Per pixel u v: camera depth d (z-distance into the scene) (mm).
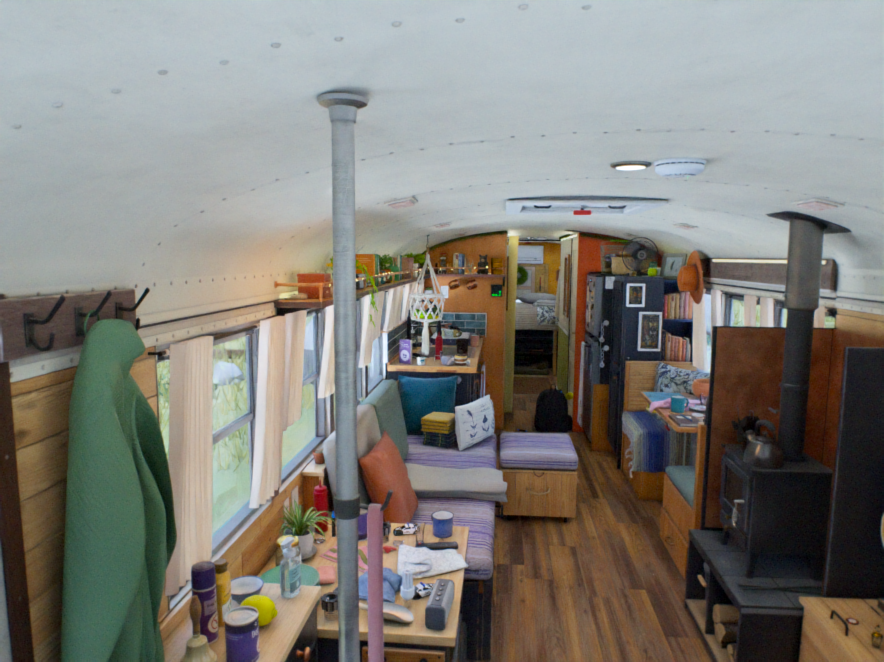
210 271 1732
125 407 1185
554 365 8836
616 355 5032
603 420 5390
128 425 1186
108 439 1113
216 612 1494
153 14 530
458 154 1445
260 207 1577
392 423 3460
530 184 2183
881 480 2202
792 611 2287
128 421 1187
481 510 3026
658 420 4525
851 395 2178
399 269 4201
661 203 2605
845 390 2178
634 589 3167
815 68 840
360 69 758
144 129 824
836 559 2249
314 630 1733
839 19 667
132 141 856
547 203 2649
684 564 3193
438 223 3635
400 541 2366
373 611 924
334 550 2274
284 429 2270
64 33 531
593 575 3308
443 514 2474
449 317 6027
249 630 1391
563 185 2252
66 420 1163
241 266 1932
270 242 2029
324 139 1096
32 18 495
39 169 836
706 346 4538
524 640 2738
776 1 623
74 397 1108
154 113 776
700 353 4583
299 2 554
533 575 3306
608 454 5361
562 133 1282
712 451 2867
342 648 936
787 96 986
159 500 1238
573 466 3858
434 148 1329
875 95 951
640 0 613
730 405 2836
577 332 5941
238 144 1007
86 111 713
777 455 2446
